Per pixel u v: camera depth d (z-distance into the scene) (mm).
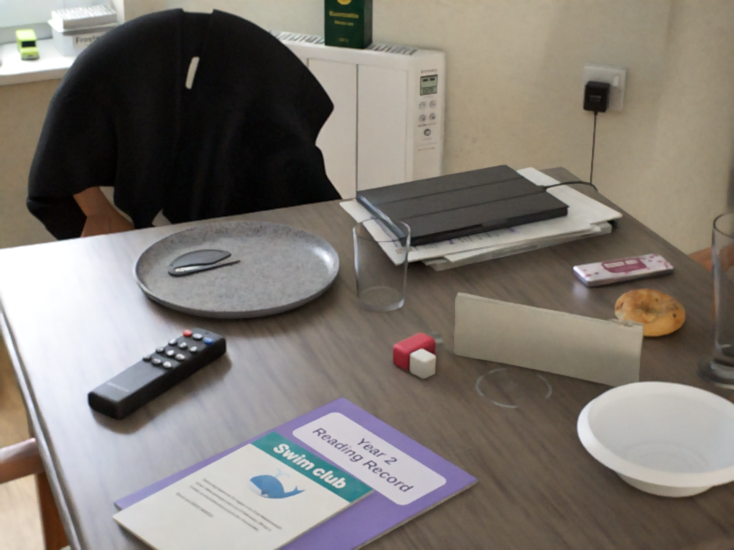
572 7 2742
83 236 2137
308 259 1805
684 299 1723
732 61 2793
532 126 2882
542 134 2881
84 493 1336
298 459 1377
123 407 1448
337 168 2984
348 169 2975
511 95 2869
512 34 2812
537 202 1903
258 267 1782
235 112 2204
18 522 2516
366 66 2855
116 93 2120
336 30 2848
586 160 2870
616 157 2843
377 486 1342
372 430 1433
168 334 1629
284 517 1289
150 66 2148
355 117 2915
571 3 2739
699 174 2885
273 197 2248
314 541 1262
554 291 1740
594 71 2747
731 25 2753
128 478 1360
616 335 1497
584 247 1860
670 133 2805
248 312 1642
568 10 2748
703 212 2936
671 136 2810
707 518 1308
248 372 1550
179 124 2188
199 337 1567
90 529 1284
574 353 1526
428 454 1394
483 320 1553
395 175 2939
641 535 1283
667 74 2738
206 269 1772
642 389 1430
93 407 1467
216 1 3029
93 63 2123
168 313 1677
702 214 2937
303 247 1839
